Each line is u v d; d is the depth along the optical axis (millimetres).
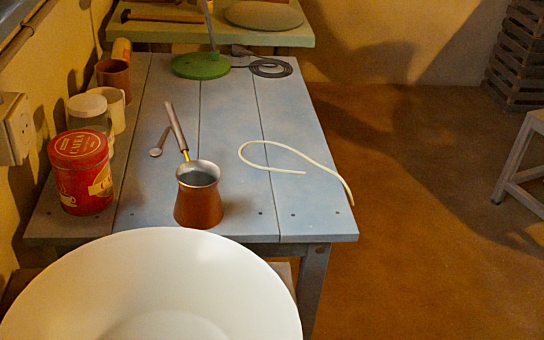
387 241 1924
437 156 2464
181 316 740
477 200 2187
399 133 2623
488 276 1807
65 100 1103
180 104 1184
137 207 867
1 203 752
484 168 2407
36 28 858
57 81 1042
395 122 2719
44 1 950
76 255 675
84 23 1270
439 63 3082
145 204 875
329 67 3019
